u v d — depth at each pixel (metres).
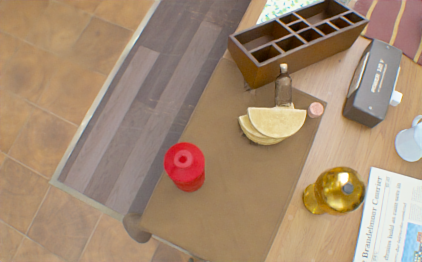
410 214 0.837
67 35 2.046
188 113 1.899
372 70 0.875
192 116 0.924
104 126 1.881
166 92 1.934
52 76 1.969
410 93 0.941
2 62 2.001
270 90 0.943
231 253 0.825
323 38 0.826
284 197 0.862
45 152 1.841
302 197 0.857
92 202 1.765
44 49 2.023
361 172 0.879
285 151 0.895
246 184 0.872
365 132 0.909
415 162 0.884
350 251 0.823
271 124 0.830
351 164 0.885
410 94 0.940
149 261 1.685
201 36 2.033
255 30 0.932
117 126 1.881
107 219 1.741
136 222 0.866
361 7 1.018
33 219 1.739
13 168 1.816
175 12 2.081
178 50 2.007
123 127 1.879
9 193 1.777
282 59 0.827
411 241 0.817
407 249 0.812
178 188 0.870
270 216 0.849
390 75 0.871
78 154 1.838
